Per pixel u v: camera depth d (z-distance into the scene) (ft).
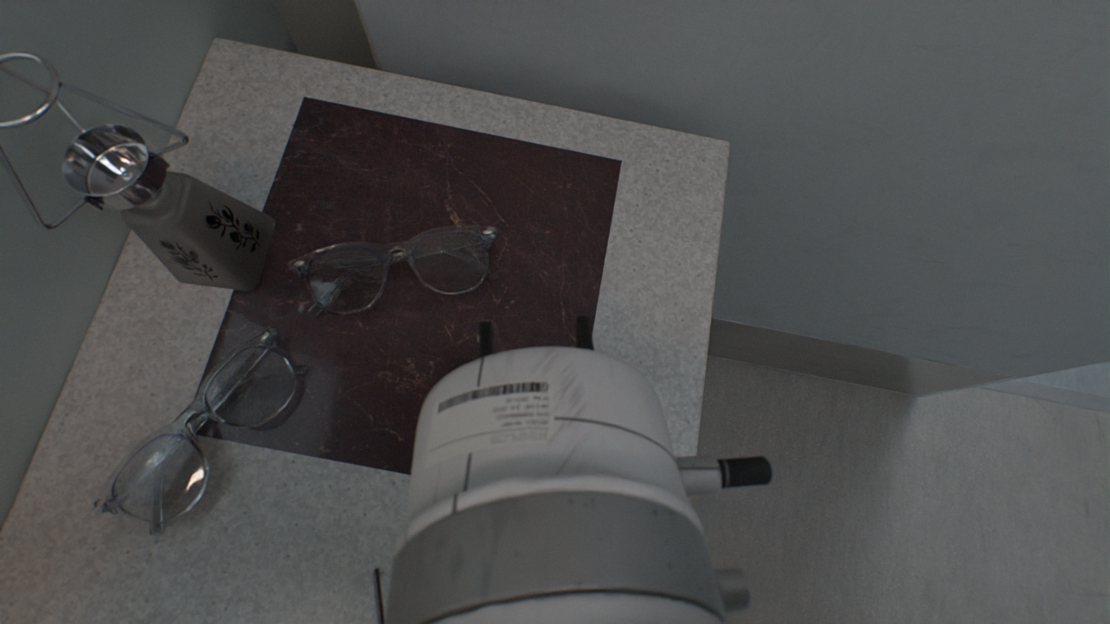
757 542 3.753
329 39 1.832
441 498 0.444
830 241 2.127
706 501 3.800
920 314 2.635
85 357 1.240
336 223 1.364
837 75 1.350
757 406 4.002
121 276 1.294
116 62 1.203
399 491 1.214
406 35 1.483
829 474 3.910
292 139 1.415
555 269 1.374
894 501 3.894
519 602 0.336
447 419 0.504
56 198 1.125
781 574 3.710
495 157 1.444
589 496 0.385
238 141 1.406
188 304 1.288
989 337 2.753
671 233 1.427
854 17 1.191
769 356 3.750
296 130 1.423
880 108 1.428
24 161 1.045
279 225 1.352
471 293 1.342
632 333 1.348
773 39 1.283
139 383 1.234
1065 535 3.918
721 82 1.441
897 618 3.690
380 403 1.257
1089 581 3.846
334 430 1.235
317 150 1.412
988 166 1.564
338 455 1.221
